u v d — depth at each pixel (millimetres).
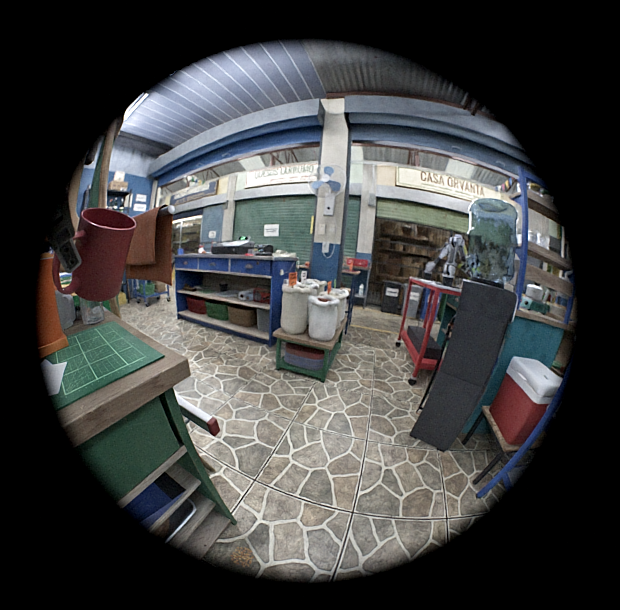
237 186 4683
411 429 983
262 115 1681
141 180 2637
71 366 132
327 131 1759
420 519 422
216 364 1548
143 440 178
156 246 318
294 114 1574
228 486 591
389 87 1219
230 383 1336
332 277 2191
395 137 1568
